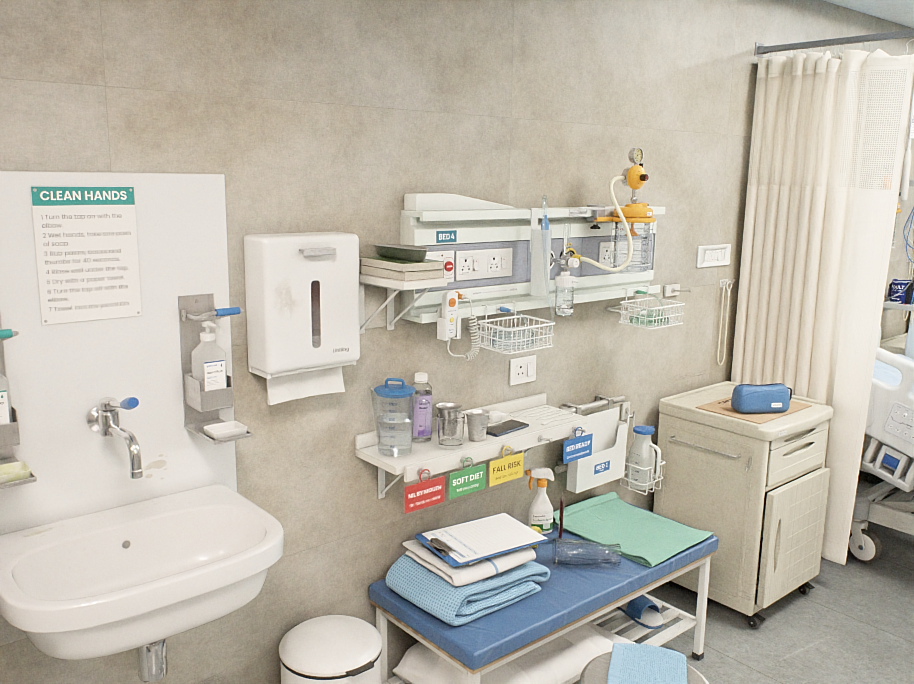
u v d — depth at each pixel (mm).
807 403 3209
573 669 2396
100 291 1806
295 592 2279
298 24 2019
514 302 2513
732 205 3388
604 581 2438
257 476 2143
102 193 1776
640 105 2908
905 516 3430
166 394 1943
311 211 2124
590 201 2817
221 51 1906
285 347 2003
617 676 1934
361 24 2133
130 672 2001
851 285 3114
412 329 2401
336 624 2204
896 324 4664
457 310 2333
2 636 1795
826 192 3151
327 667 2049
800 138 3177
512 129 2532
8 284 1689
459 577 2196
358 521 2383
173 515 1877
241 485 2117
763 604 2978
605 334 2983
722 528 3042
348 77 2133
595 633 2535
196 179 1909
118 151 1793
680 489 3164
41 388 1761
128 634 1552
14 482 1591
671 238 3151
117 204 1800
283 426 2170
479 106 2432
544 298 2671
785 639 2966
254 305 2000
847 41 3051
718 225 3345
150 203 1849
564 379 2875
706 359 3443
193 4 1848
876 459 3365
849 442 3197
